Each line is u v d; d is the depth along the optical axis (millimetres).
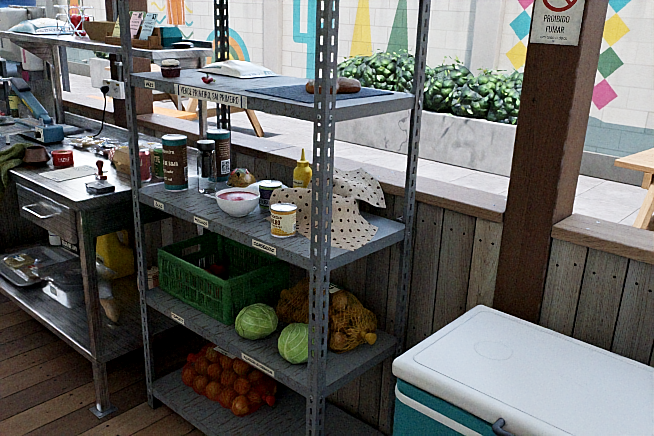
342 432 2199
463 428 1322
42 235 3466
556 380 1359
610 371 1400
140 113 2994
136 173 2129
